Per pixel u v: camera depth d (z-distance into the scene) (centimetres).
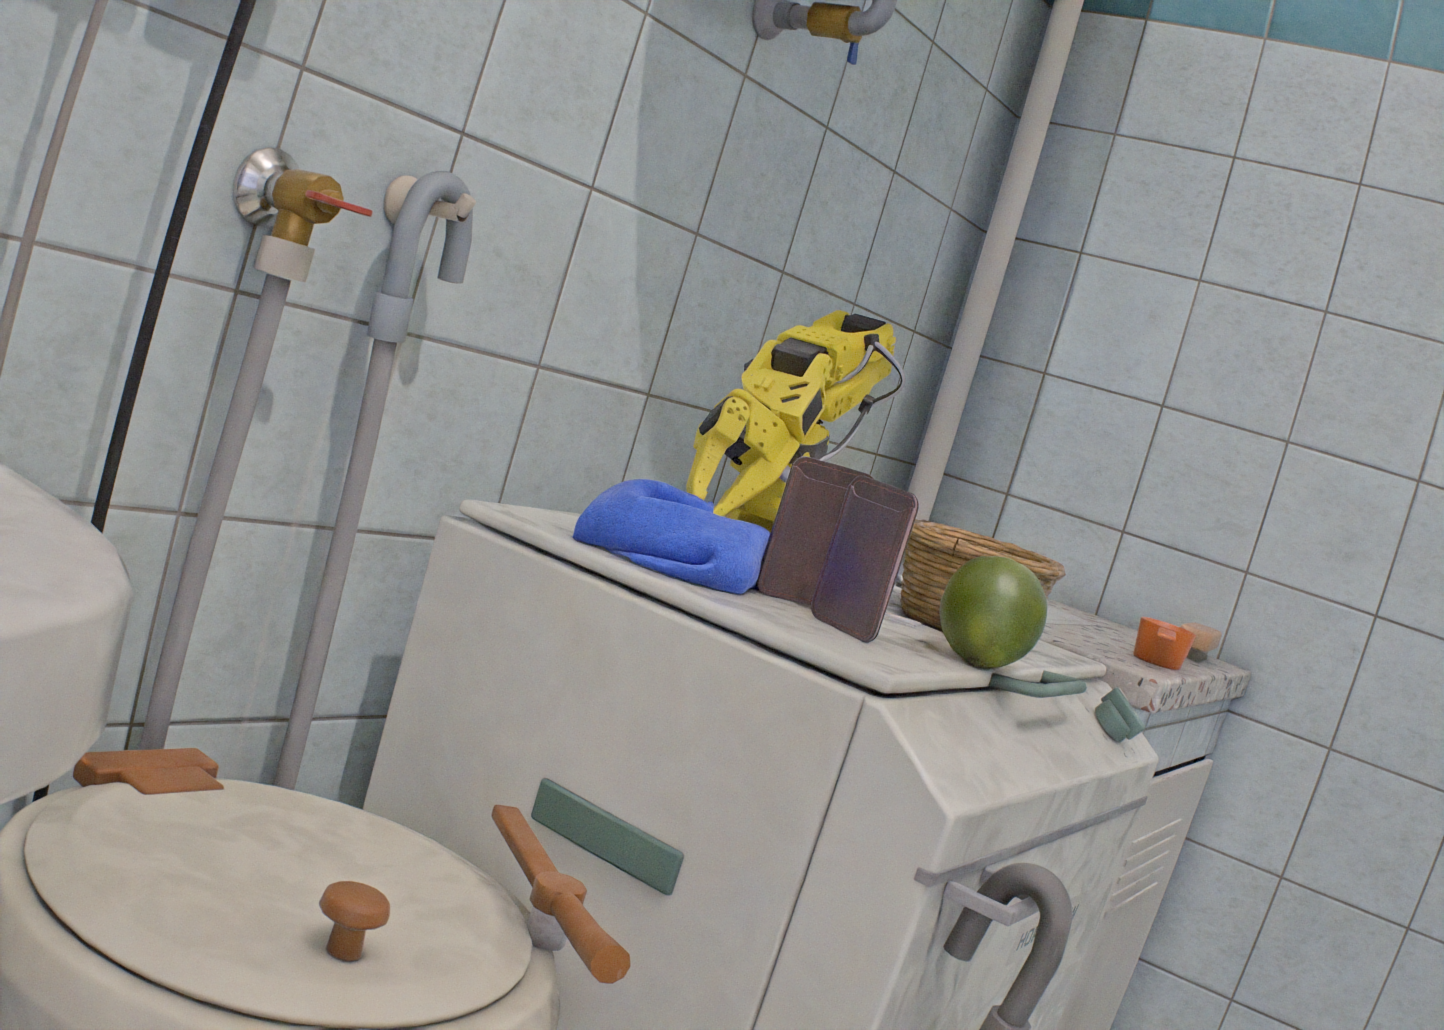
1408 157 137.3
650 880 83.8
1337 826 136.5
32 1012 57.0
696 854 82.6
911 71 141.4
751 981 79.7
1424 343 135.4
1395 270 137.6
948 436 160.0
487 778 92.3
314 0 82.7
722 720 82.3
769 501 108.2
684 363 125.3
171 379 83.2
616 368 117.9
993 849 81.1
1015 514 160.2
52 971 57.2
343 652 102.1
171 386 83.4
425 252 96.9
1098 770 96.0
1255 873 140.8
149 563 85.8
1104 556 153.8
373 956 65.0
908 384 161.1
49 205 72.9
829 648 80.6
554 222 106.5
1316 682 139.3
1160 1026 144.7
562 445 115.3
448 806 94.1
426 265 97.4
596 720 87.6
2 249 71.3
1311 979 136.1
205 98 78.9
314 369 92.2
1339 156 141.7
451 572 95.7
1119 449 153.8
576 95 104.0
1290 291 144.0
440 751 94.9
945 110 149.4
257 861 70.8
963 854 76.9
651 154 113.0
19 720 35.6
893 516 86.1
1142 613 150.7
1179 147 152.2
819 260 138.1
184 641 84.2
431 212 91.6
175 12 75.2
